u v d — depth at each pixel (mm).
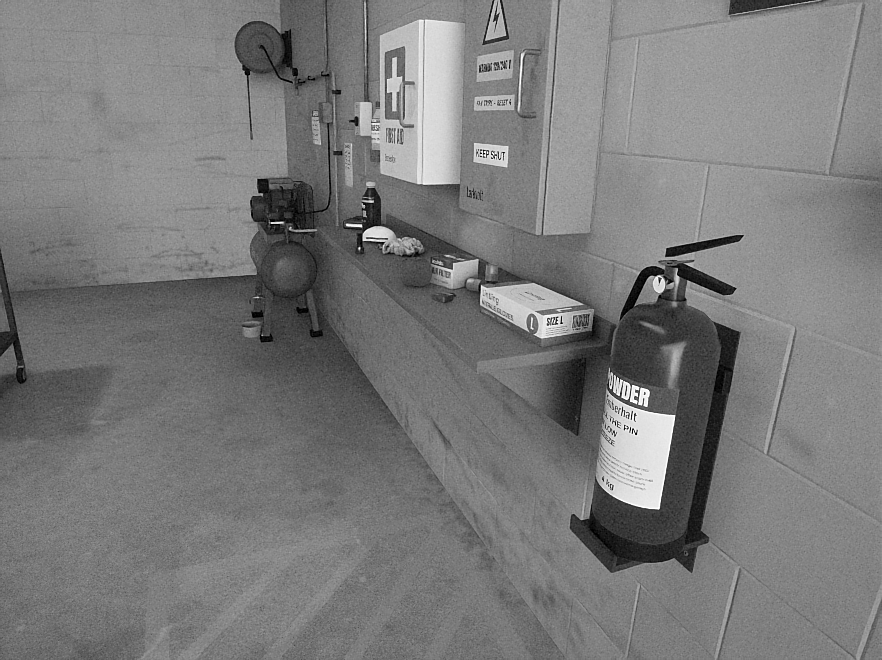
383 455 2411
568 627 1478
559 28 1068
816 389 802
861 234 725
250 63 4155
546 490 1511
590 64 1113
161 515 2003
